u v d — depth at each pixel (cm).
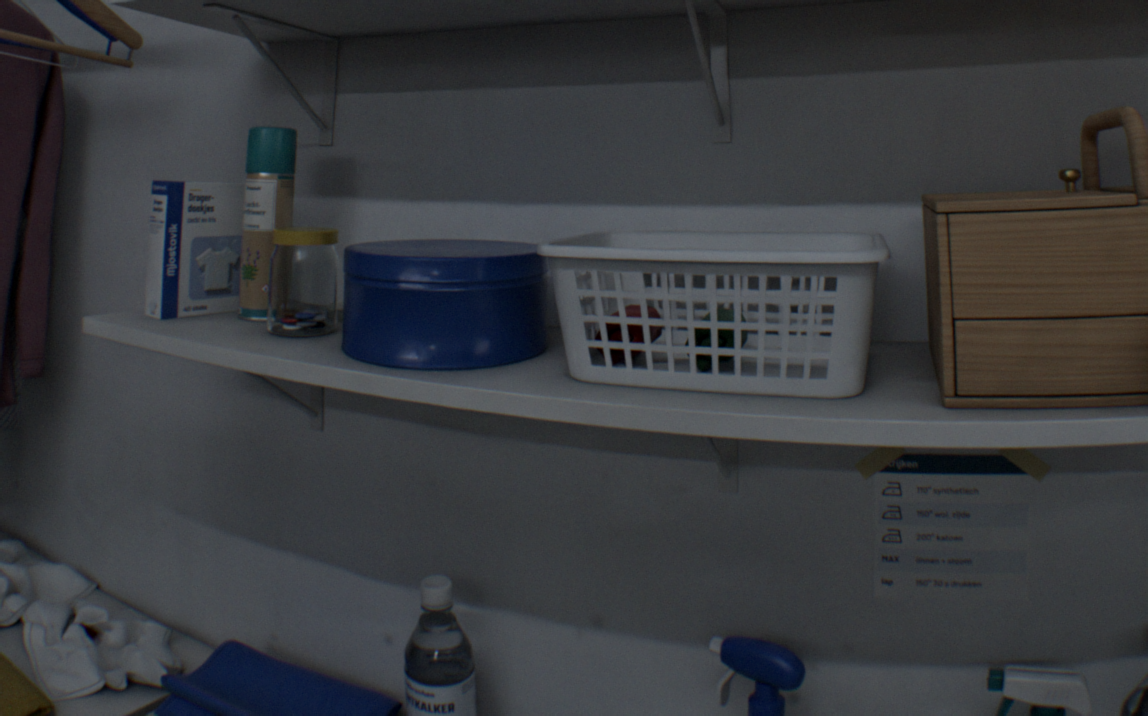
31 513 99.8
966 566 62.3
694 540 70.8
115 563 92.3
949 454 65.4
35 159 100.2
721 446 71.9
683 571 70.3
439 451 81.3
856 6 78.1
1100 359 44.8
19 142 97.0
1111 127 54.9
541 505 76.3
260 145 80.8
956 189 71.0
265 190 79.7
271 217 79.4
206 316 76.9
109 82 111.2
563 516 75.4
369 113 94.0
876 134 74.6
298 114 97.5
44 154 100.7
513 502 77.3
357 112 94.6
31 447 102.2
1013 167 69.8
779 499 69.3
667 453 73.7
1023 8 72.7
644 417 51.0
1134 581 56.9
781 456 70.3
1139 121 49.5
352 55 96.7
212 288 79.1
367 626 78.8
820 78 77.6
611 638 70.6
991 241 49.0
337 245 91.3
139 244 102.1
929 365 59.5
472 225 86.2
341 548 82.1
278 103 99.0
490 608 75.2
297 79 98.8
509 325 63.9
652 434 74.7
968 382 47.5
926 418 45.9
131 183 105.1
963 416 45.7
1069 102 69.4
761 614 67.0
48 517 98.3
